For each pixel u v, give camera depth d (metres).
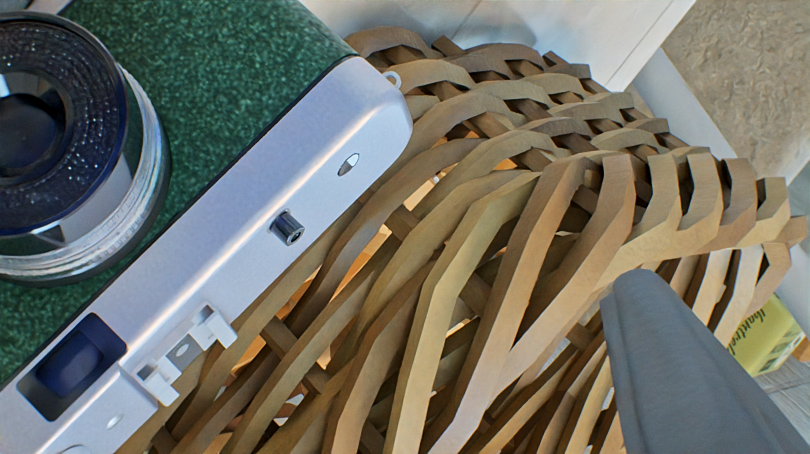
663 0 0.712
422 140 0.506
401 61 0.533
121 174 0.372
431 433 0.488
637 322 0.102
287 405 0.651
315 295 0.507
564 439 0.679
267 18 0.402
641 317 0.102
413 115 0.513
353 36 0.524
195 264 0.389
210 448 0.597
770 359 1.433
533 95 0.569
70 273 0.386
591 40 0.684
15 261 0.378
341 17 0.525
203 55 0.402
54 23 0.379
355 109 0.394
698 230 0.530
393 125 0.405
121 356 0.385
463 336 0.489
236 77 0.399
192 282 0.388
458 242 0.483
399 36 0.536
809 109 1.258
